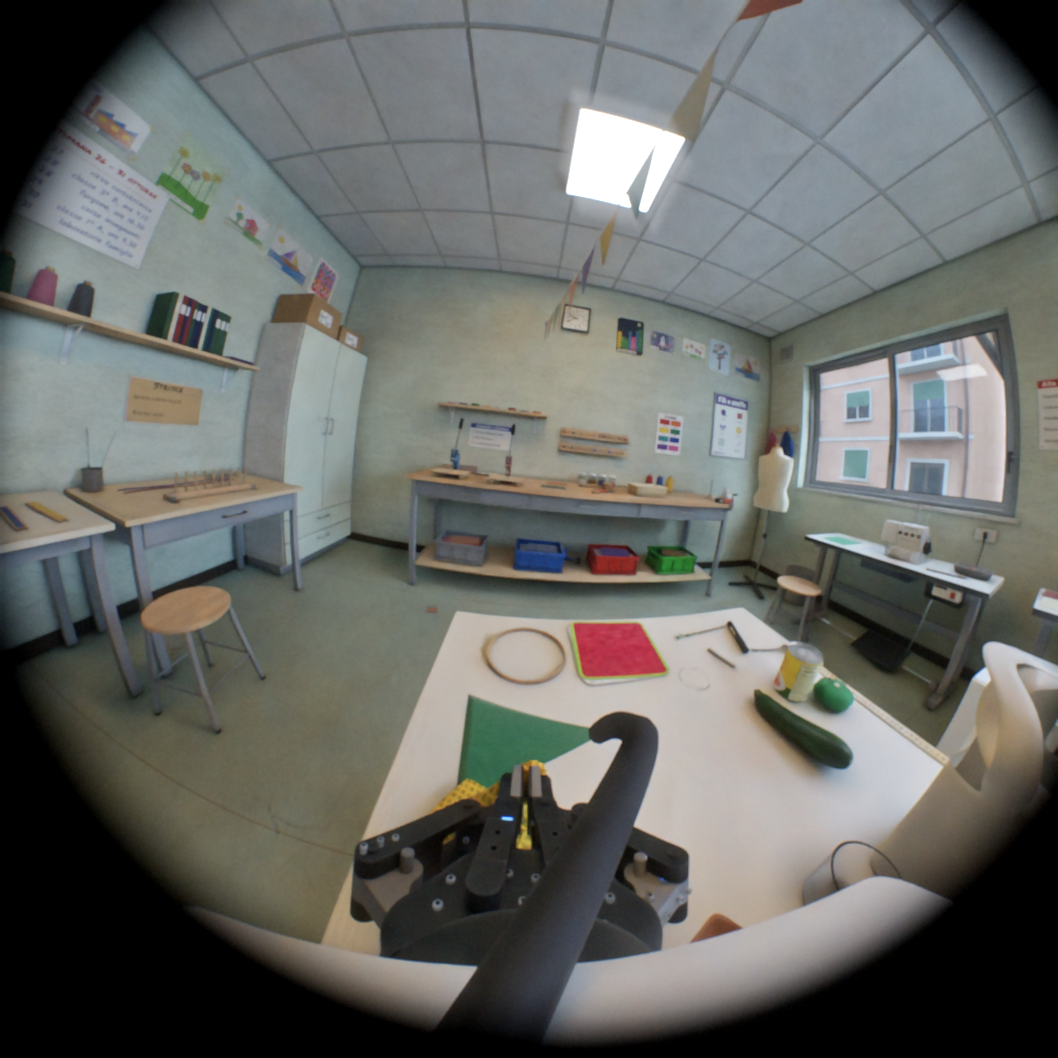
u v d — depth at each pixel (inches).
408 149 41.91
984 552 27.87
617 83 28.26
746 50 17.91
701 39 18.30
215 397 41.96
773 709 11.92
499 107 34.13
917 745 6.32
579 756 10.72
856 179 30.62
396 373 92.33
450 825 2.20
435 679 14.94
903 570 35.65
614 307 102.64
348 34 15.93
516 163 48.36
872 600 48.80
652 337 104.64
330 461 74.42
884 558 41.71
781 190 41.40
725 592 85.56
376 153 41.36
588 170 48.37
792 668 13.89
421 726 11.02
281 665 29.68
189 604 18.92
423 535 94.20
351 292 87.63
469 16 17.34
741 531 111.38
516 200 60.55
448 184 54.11
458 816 2.42
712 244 66.29
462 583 78.03
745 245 62.64
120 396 20.45
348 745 22.07
